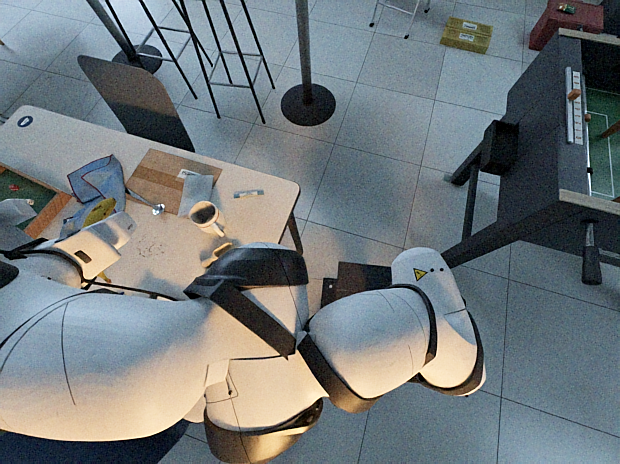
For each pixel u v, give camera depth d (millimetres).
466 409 1240
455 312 386
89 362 154
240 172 838
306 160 1737
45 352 159
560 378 1282
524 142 892
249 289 218
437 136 1799
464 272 1468
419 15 2250
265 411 211
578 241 800
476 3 2302
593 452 1178
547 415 1229
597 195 823
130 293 707
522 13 2250
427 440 1198
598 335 1349
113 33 1832
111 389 149
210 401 220
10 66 2065
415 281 411
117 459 682
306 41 1453
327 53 2093
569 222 730
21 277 205
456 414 1233
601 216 669
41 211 755
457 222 1574
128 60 2021
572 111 763
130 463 683
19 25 2239
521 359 1312
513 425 1216
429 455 1179
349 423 1223
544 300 1412
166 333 174
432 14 2253
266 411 211
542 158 774
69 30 2212
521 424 1217
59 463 626
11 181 822
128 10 2300
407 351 231
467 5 2293
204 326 202
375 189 1657
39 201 797
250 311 211
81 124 911
